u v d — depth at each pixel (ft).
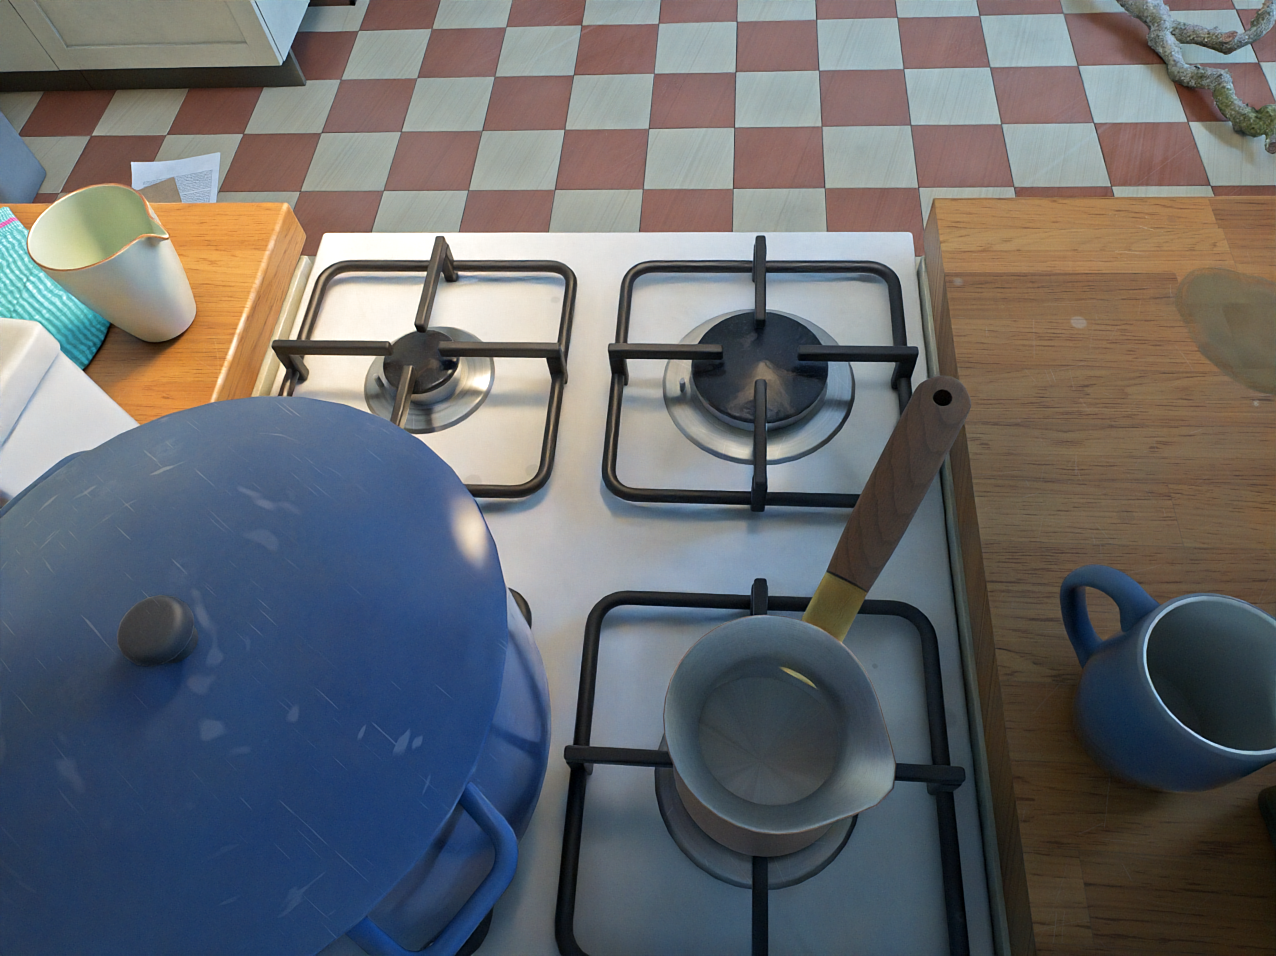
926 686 1.670
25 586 1.192
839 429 2.014
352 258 2.397
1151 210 2.063
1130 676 1.255
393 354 2.114
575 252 2.349
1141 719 1.246
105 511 1.243
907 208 6.115
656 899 1.560
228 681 1.092
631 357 2.021
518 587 1.878
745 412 1.963
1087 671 1.397
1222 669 1.407
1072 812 1.433
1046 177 6.169
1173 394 1.811
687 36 7.244
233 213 2.280
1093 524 1.680
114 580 1.177
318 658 1.104
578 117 6.838
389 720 1.074
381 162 6.739
